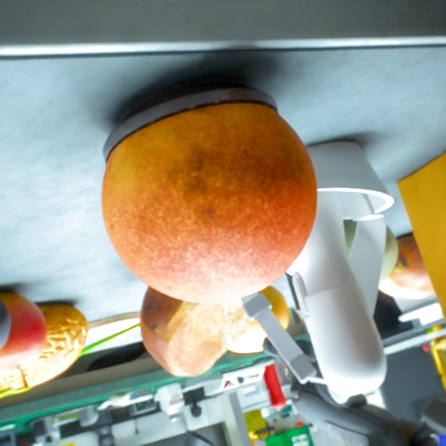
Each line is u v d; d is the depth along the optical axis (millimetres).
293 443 6872
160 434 2835
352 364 431
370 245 495
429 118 454
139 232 299
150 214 294
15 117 301
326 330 438
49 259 516
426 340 4339
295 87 352
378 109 413
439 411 542
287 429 7085
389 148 491
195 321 595
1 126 305
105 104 313
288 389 6127
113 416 2864
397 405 4841
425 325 4103
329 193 453
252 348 793
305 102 373
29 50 261
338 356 433
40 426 2172
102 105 313
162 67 296
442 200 542
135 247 304
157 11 288
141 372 2179
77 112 313
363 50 334
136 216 297
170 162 291
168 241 294
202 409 2905
